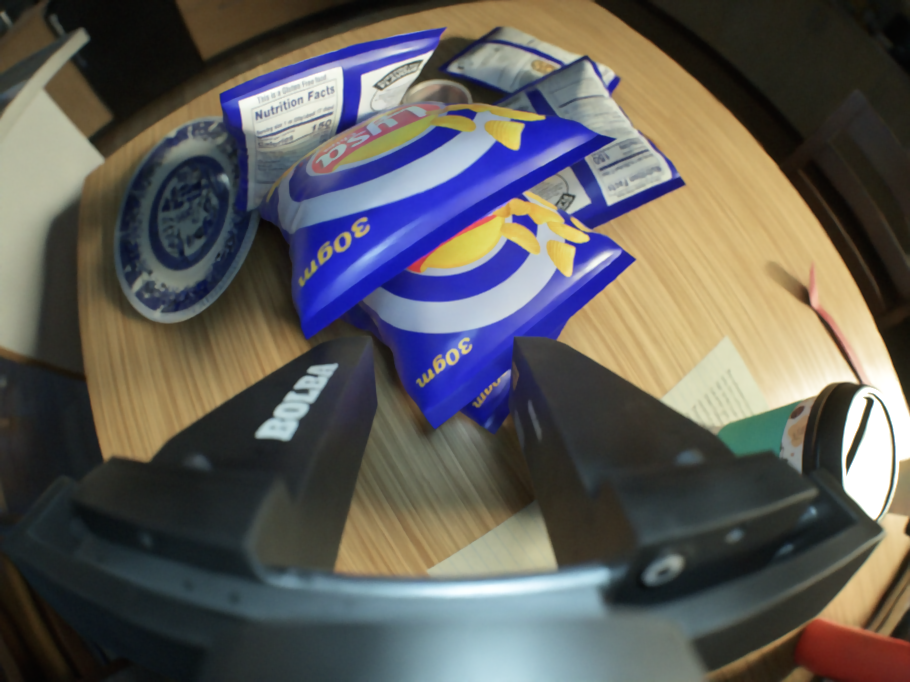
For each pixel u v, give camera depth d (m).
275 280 0.255
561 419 0.072
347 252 0.102
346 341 0.108
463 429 0.236
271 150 0.161
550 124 0.118
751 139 0.355
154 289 0.231
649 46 0.393
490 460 0.232
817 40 0.946
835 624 0.172
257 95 0.122
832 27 0.816
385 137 0.126
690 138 0.335
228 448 0.058
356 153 0.124
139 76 1.054
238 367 0.236
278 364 0.239
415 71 0.174
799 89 1.239
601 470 0.057
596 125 0.233
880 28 0.764
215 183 0.270
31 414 0.824
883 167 0.349
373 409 0.114
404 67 0.165
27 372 0.865
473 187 0.110
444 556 0.213
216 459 0.055
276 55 1.379
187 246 0.252
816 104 1.198
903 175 0.317
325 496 0.062
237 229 0.248
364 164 0.117
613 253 0.171
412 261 0.102
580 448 0.063
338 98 0.153
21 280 0.366
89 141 1.162
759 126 1.512
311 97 0.142
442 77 0.329
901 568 0.208
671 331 0.266
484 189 0.111
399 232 0.105
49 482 0.770
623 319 0.265
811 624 0.194
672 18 1.698
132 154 0.287
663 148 0.324
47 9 0.439
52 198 0.390
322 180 0.121
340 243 0.103
